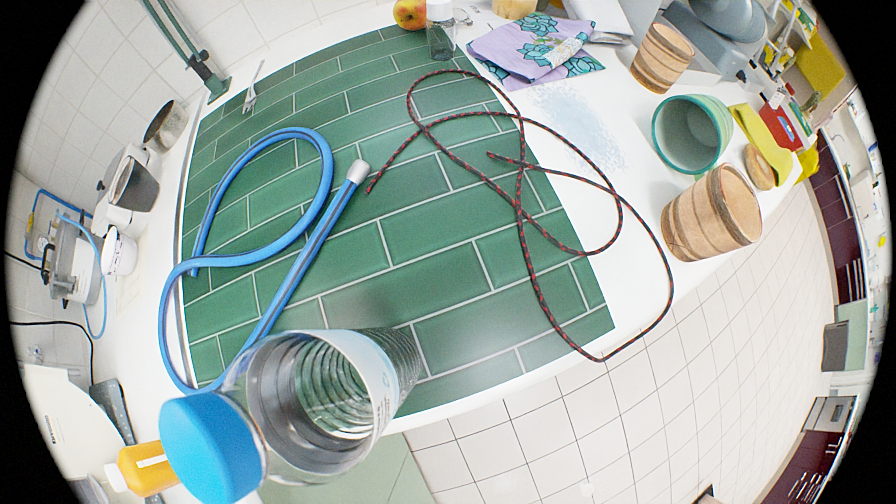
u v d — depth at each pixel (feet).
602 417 3.078
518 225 0.705
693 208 0.540
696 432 2.772
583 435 3.029
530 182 0.755
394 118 0.833
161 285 0.723
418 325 0.667
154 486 0.268
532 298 0.673
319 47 1.003
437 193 0.755
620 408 3.087
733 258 3.529
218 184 0.766
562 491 2.795
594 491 2.735
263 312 0.685
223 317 0.684
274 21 0.902
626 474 2.756
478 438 3.115
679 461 2.660
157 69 0.640
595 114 0.825
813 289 2.985
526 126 0.811
